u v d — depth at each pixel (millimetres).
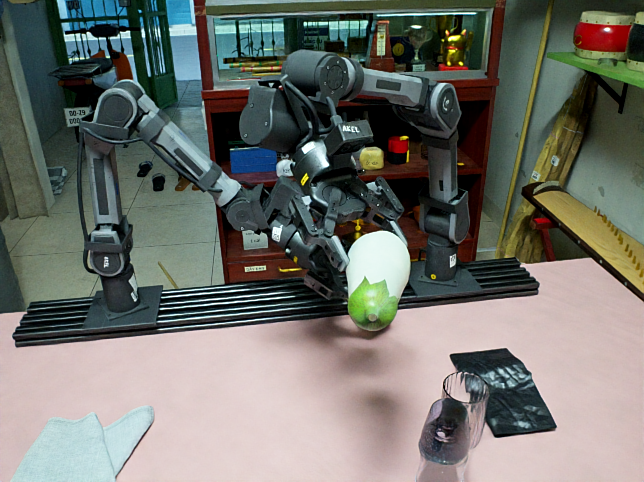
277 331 1050
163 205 3677
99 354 994
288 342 1018
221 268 2899
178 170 919
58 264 2969
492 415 821
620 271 1645
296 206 638
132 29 4872
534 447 783
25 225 3436
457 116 923
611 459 758
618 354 964
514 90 2938
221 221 2217
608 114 2155
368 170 2258
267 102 645
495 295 1126
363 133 622
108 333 1031
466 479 738
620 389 884
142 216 3522
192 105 6311
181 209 3610
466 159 2363
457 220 1042
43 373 948
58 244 3187
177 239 3215
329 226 636
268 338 1030
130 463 772
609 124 2154
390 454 780
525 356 967
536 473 742
